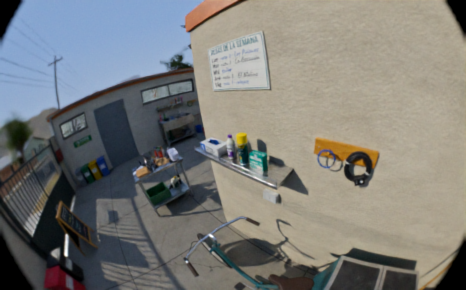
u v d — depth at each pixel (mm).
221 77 996
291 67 639
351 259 449
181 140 5344
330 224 737
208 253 1463
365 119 457
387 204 403
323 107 601
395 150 357
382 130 399
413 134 261
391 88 310
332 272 447
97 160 3078
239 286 872
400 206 326
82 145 2829
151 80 4323
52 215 782
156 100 4675
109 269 841
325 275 518
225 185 1537
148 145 4728
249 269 1201
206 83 1153
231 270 1209
